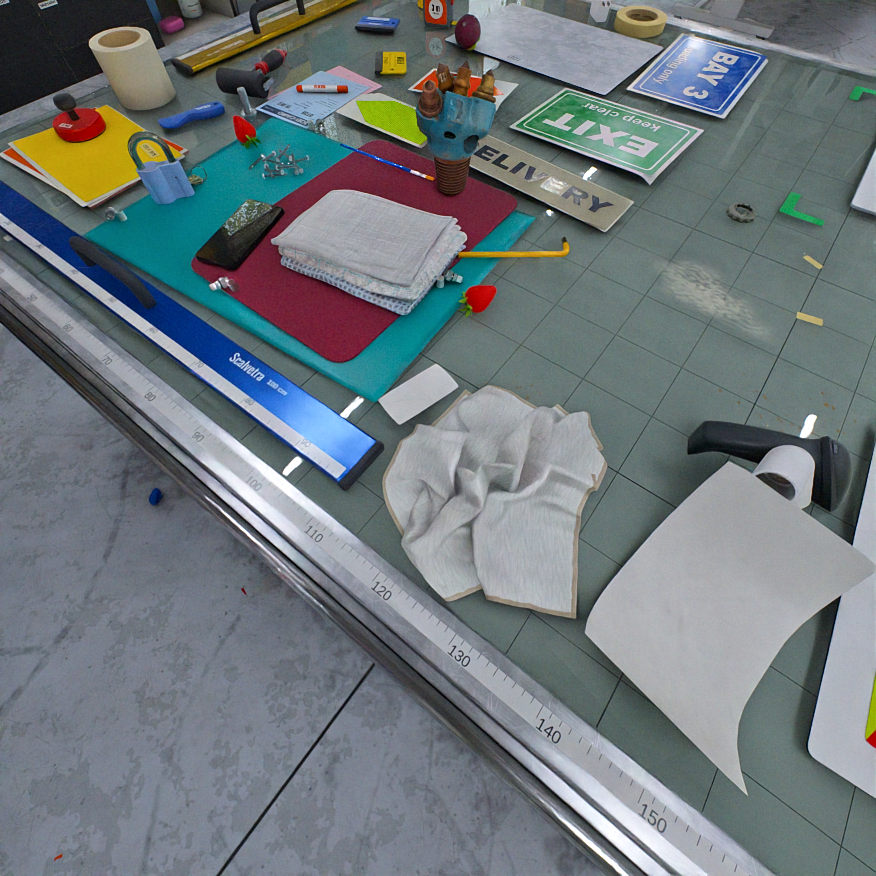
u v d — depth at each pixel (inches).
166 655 48.47
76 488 58.24
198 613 50.57
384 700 46.27
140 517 56.23
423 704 18.94
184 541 54.68
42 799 42.44
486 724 19.16
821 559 16.28
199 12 88.35
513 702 15.87
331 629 49.66
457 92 25.21
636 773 14.85
